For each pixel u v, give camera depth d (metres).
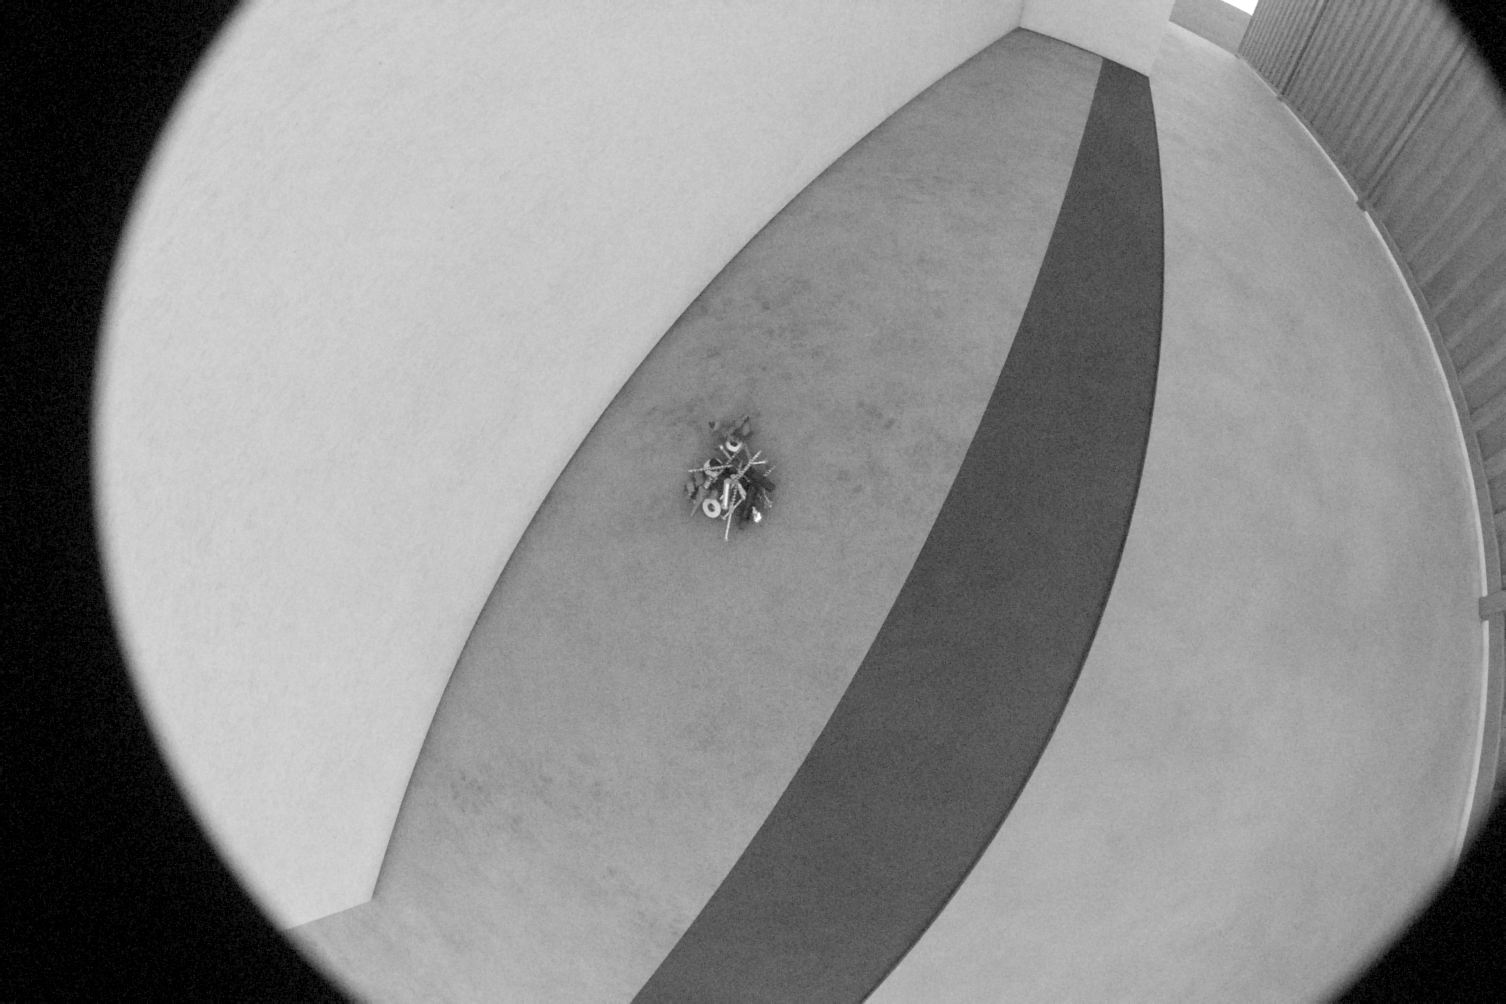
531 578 0.501
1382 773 0.291
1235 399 0.623
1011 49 1.322
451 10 0.144
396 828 0.297
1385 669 0.386
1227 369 0.650
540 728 0.420
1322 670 0.415
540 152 0.312
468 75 0.197
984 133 0.932
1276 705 0.406
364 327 0.227
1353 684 0.390
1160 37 1.205
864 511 0.551
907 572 0.521
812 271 0.707
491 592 0.488
